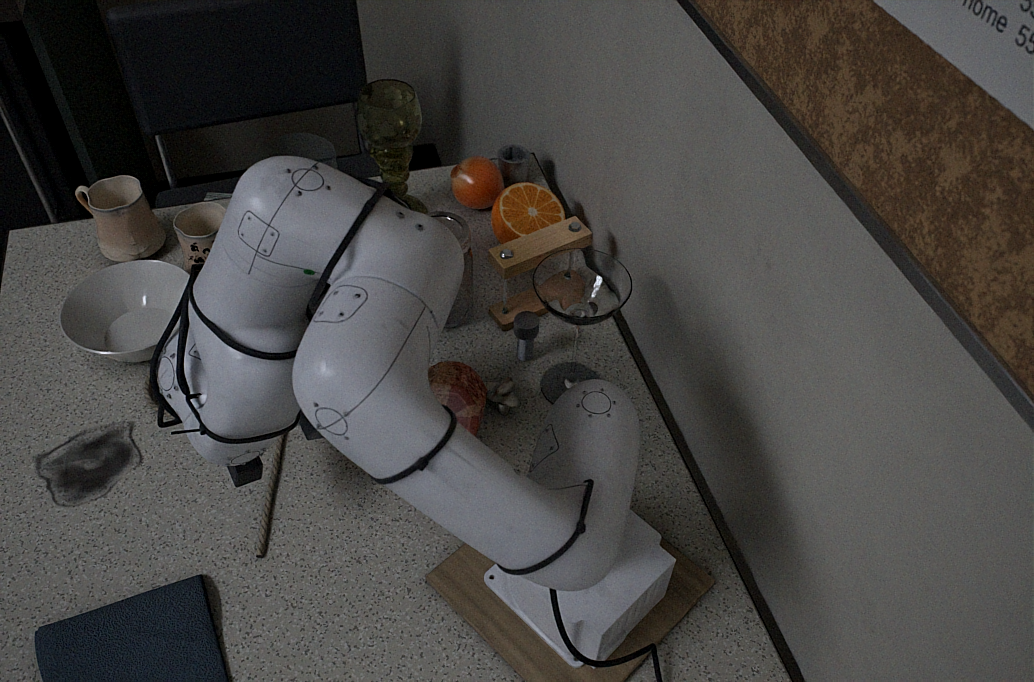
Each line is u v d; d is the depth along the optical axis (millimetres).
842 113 604
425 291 577
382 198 604
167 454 975
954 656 618
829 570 766
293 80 1634
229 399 657
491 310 1124
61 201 1604
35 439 982
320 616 855
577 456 641
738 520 933
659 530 932
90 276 1079
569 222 1097
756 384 834
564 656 823
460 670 824
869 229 591
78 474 953
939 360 575
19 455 967
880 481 666
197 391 720
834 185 620
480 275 1186
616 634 808
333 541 910
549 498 586
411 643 840
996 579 561
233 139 2282
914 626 658
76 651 803
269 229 573
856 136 594
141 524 915
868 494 685
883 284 617
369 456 547
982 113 482
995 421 536
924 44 516
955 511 588
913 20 520
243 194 577
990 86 472
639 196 1035
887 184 572
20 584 866
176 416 760
